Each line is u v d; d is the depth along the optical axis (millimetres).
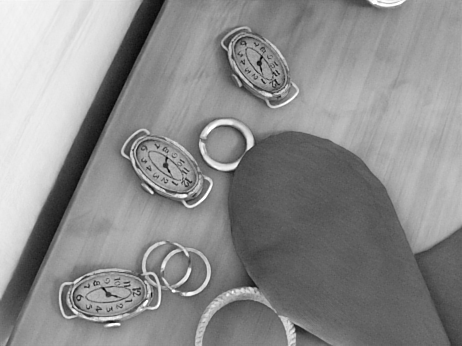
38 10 296
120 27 398
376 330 346
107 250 367
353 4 401
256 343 355
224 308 359
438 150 380
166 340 356
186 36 396
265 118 384
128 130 383
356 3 401
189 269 361
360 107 386
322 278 350
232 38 391
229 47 387
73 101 372
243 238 361
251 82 381
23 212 361
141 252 367
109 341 355
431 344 343
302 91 388
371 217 367
